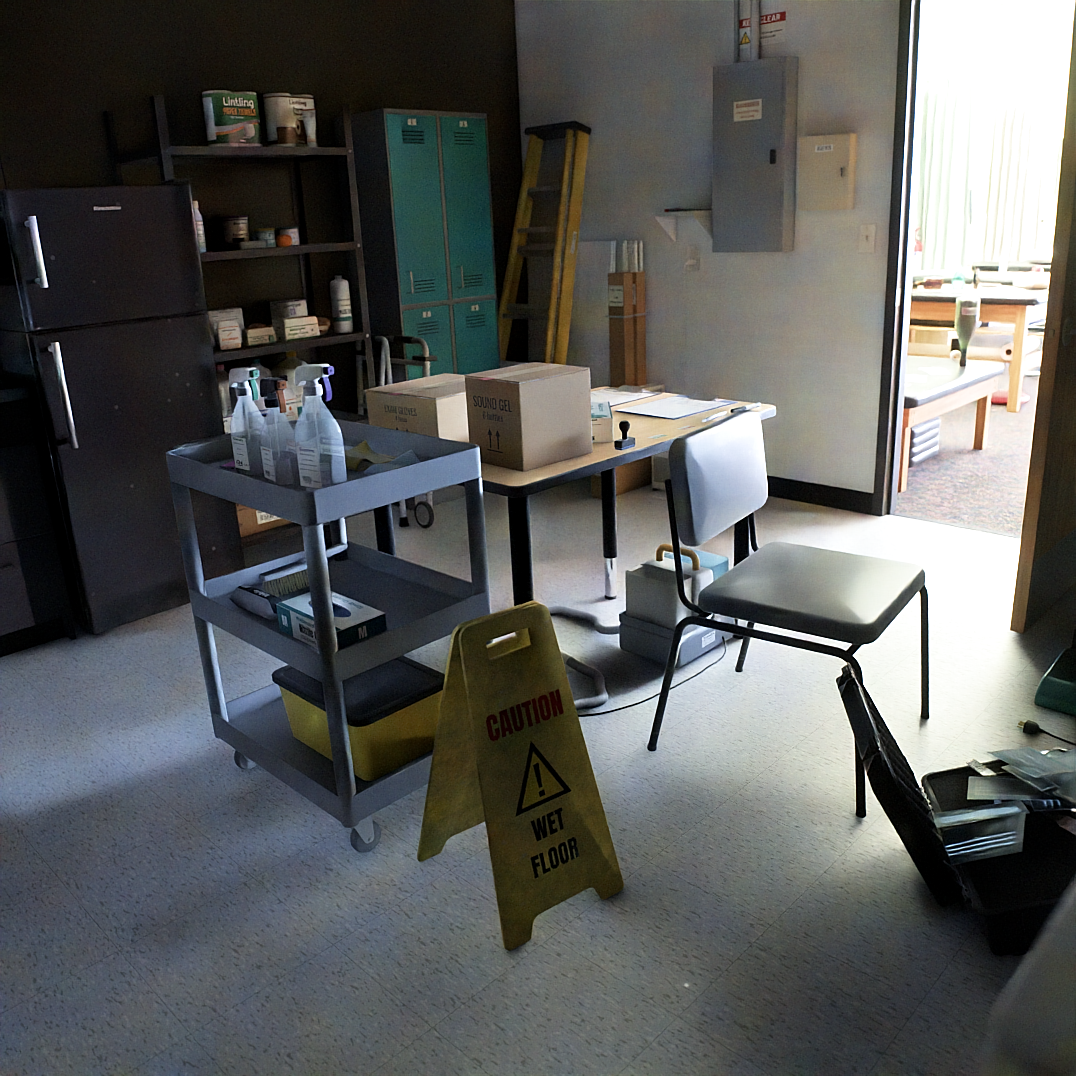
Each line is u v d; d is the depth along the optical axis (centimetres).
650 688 280.1
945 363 515.3
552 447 230.3
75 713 281.0
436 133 427.9
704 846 208.6
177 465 215.5
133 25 361.3
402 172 419.0
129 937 188.4
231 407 392.3
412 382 263.6
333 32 422.7
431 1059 157.5
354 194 394.7
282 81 410.1
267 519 402.9
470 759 200.2
